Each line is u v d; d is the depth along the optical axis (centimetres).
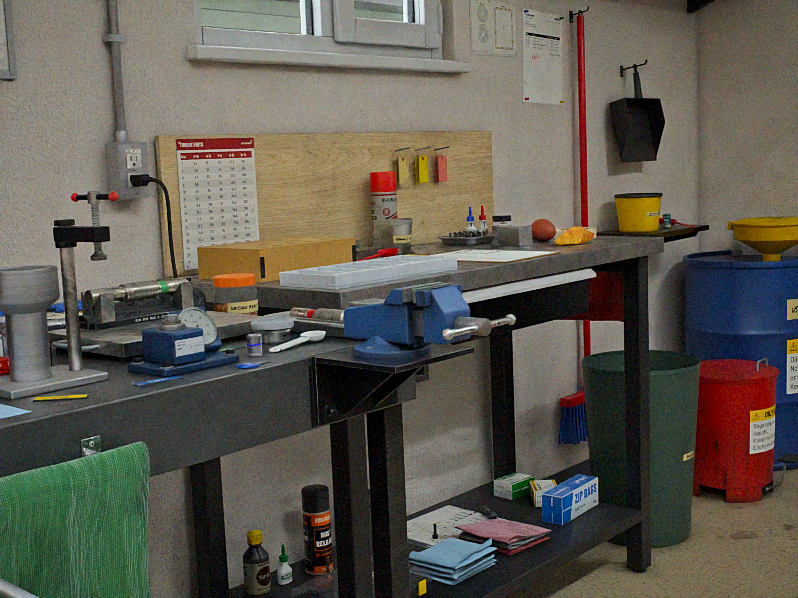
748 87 396.1
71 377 130.0
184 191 230.2
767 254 375.2
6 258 203.1
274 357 143.4
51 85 208.1
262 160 246.4
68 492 109.6
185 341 135.2
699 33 406.1
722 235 410.2
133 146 217.0
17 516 105.3
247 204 243.5
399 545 162.7
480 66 308.4
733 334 370.4
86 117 214.2
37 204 207.3
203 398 130.2
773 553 298.9
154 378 132.4
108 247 219.7
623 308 282.1
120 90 217.1
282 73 252.3
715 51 402.8
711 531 318.4
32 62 204.8
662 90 388.8
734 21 396.5
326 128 264.0
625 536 308.7
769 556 296.9
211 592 234.4
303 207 256.7
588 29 349.8
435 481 303.4
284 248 216.7
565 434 346.1
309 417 143.7
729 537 312.8
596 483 290.9
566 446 353.6
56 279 128.8
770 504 339.8
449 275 214.6
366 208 273.0
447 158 296.0
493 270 225.5
